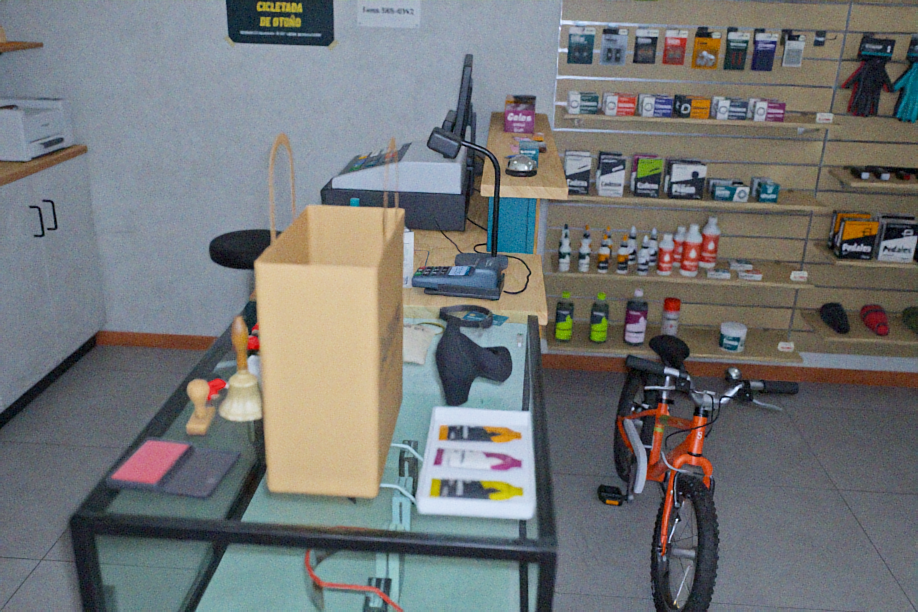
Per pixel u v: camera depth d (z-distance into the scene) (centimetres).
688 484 215.3
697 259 322.7
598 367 365.3
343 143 337.9
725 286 348.1
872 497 279.8
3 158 306.4
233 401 129.9
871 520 267.5
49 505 261.6
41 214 305.9
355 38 323.1
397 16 319.0
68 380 342.0
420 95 329.3
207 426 125.1
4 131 302.7
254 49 326.7
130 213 353.8
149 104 336.8
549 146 259.4
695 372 363.4
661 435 253.4
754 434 317.4
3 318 292.3
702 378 362.1
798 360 327.9
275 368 105.1
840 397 349.0
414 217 230.2
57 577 230.6
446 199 227.9
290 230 116.7
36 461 284.8
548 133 282.5
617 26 314.1
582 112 308.6
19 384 304.3
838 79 316.4
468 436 124.0
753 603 229.4
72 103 338.5
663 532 217.4
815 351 356.0
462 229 230.6
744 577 239.5
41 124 314.1
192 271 361.6
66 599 222.6
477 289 180.9
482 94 327.8
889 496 280.7
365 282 100.2
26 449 291.7
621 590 232.7
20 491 268.1
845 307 348.3
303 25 322.4
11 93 338.5
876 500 278.2
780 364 361.0
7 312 294.6
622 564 243.2
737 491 280.7
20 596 223.1
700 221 338.9
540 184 209.0
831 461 300.7
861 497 279.6
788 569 243.4
